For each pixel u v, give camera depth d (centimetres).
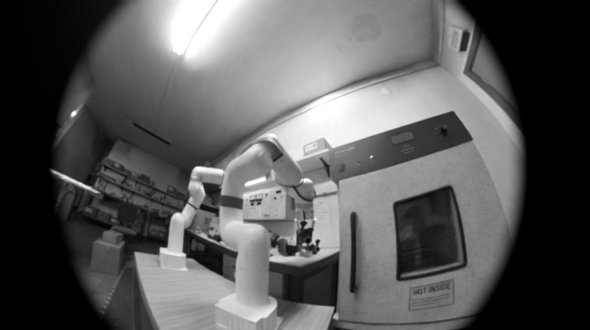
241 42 101.7
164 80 119.4
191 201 65.2
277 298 35.3
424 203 55.1
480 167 14.9
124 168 201.5
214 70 129.2
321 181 124.9
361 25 74.8
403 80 97.6
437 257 36.5
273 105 191.8
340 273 39.4
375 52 98.3
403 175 35.1
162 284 21.8
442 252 32.5
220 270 158.2
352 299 28.2
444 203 35.5
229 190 38.3
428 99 74.7
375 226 35.7
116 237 64.6
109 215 134.3
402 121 90.9
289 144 171.1
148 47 67.7
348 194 46.1
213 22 73.2
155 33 57.8
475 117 38.6
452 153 23.5
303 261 46.4
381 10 53.3
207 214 181.6
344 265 36.1
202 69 123.6
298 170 46.3
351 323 23.7
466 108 45.2
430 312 11.3
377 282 26.7
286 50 114.8
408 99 90.2
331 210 108.3
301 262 44.6
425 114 75.6
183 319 12.7
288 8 69.9
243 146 249.2
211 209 228.3
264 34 95.9
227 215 35.4
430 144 30.3
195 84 141.8
